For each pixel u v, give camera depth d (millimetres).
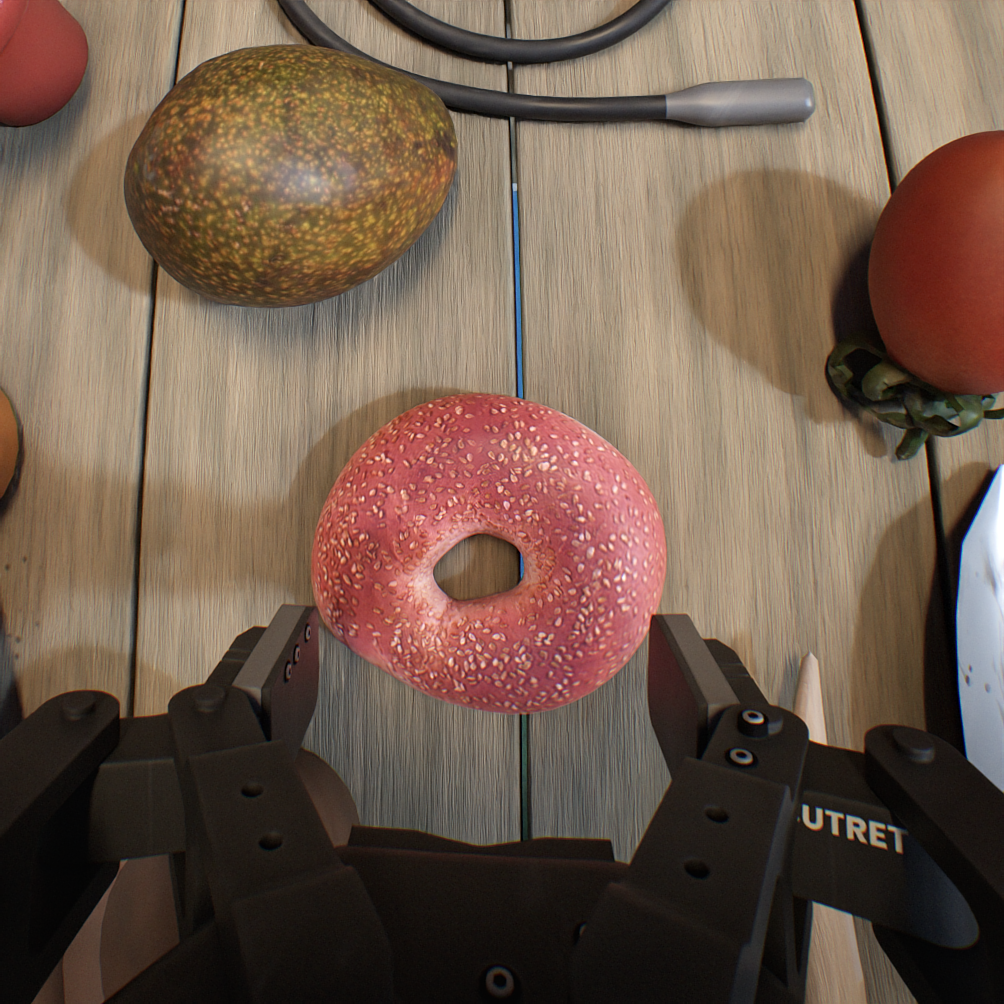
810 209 232
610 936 59
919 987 82
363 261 204
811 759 98
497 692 185
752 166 239
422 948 66
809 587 200
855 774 95
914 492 202
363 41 275
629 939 59
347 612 200
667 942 58
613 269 237
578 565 189
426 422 211
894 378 190
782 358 220
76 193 275
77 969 152
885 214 192
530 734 200
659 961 57
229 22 286
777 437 214
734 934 61
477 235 247
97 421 248
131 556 233
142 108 281
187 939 68
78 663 224
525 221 246
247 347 248
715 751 94
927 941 84
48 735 96
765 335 223
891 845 87
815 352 219
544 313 236
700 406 220
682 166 243
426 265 247
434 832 195
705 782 81
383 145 201
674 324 229
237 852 71
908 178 188
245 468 236
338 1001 53
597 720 198
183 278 203
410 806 198
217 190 183
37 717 100
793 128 241
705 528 210
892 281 182
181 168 185
